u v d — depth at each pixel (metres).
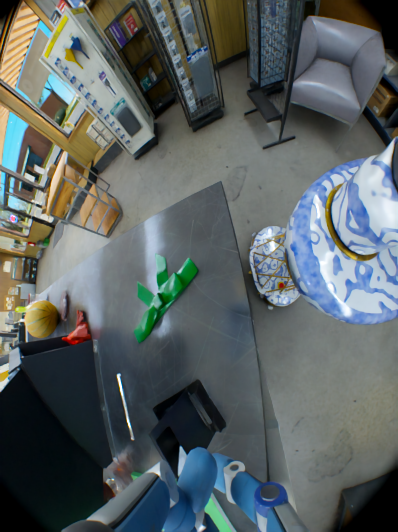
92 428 0.199
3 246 3.782
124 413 0.195
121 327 0.240
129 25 0.845
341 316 0.172
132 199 1.869
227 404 0.141
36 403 0.121
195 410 0.146
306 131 0.940
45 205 2.472
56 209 1.189
